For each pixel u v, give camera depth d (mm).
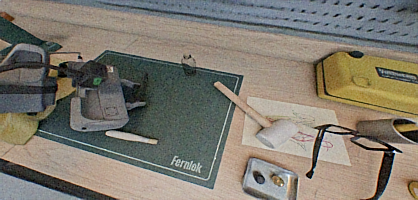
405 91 251
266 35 350
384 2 231
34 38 388
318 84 340
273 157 253
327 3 252
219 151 255
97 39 462
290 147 263
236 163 246
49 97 171
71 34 477
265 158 252
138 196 216
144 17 395
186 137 269
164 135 271
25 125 265
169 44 451
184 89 339
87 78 168
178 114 299
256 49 409
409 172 242
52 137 266
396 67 288
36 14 518
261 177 219
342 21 276
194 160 245
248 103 320
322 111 310
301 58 399
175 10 350
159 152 252
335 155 256
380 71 280
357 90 260
